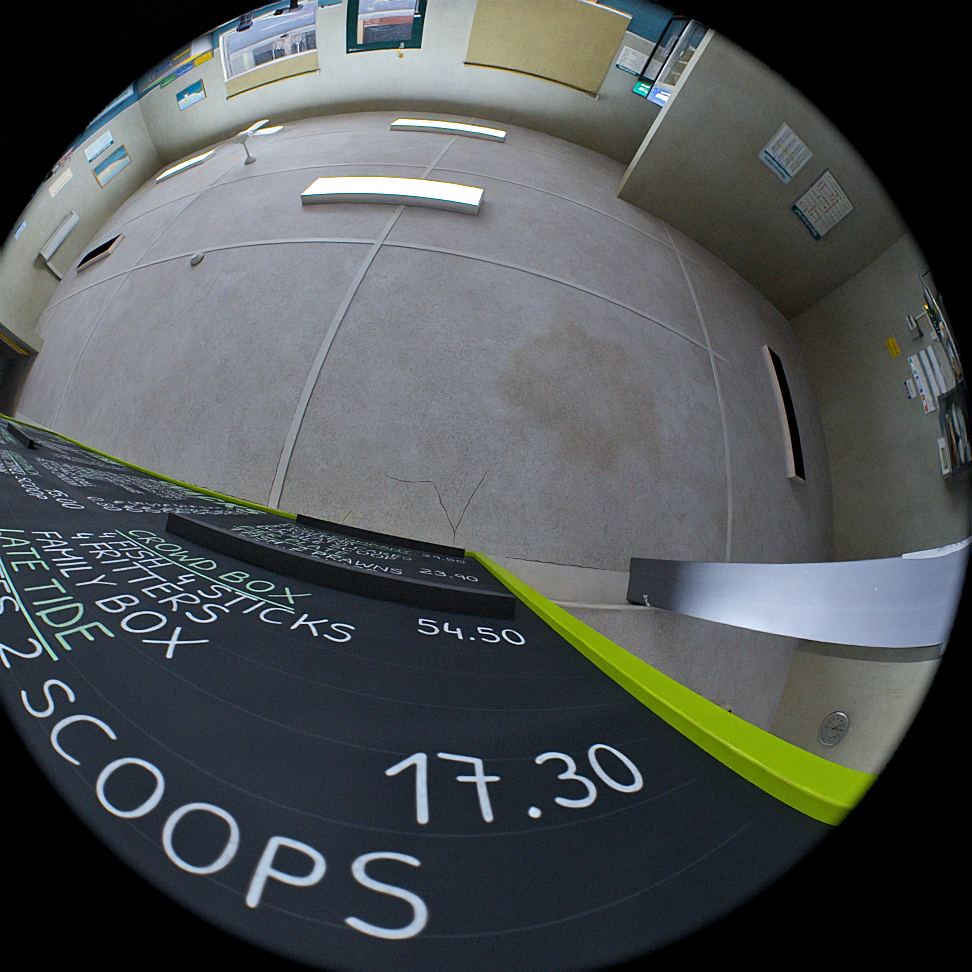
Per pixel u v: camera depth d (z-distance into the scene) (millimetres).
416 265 1248
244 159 1446
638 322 1372
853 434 1269
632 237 1606
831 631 242
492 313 1235
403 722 96
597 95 1289
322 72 1054
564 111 1672
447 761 77
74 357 864
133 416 915
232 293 1105
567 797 59
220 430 979
